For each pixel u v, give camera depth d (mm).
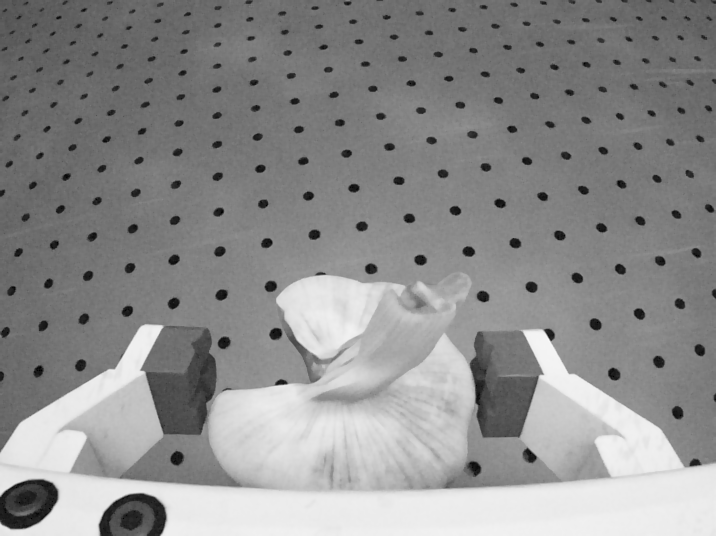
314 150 275
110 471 84
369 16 334
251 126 287
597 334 214
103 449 81
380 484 85
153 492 55
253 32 333
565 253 235
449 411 92
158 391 90
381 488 85
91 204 266
